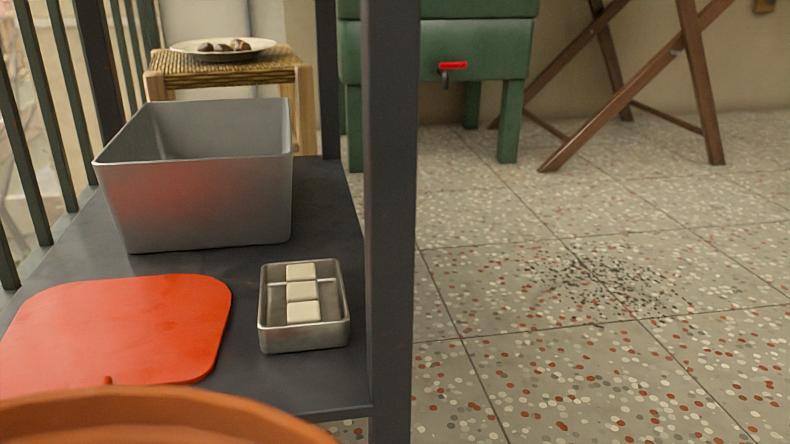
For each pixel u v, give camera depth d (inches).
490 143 59.83
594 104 68.67
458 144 59.46
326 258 24.71
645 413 24.78
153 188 23.42
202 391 9.77
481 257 37.41
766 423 24.27
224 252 25.16
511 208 44.60
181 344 18.94
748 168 53.18
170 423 10.07
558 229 41.23
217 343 18.99
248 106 32.85
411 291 15.29
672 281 34.76
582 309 31.98
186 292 21.83
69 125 312.20
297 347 18.73
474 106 63.30
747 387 26.28
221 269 23.81
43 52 295.32
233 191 24.08
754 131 64.27
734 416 24.63
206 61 40.97
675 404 25.28
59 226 32.03
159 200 23.72
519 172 51.93
